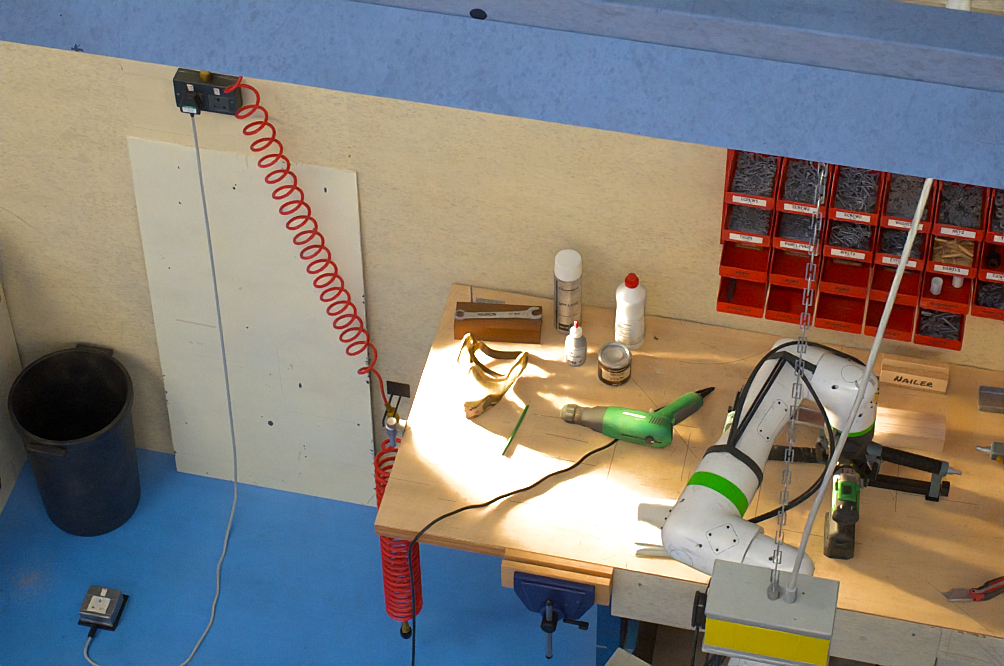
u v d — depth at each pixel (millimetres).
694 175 4973
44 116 5326
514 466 4997
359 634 5723
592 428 5037
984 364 5177
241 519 5987
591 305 5345
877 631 4743
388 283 5457
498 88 2128
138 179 5387
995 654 4704
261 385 5786
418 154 5126
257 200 5341
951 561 4799
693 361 5209
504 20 2145
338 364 5663
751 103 2092
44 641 5721
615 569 4804
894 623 4710
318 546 5921
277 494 6045
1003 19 2076
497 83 2129
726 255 4938
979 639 4681
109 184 5441
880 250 4788
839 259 4893
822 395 4471
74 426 6022
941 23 2074
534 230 5212
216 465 6048
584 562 4809
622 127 2102
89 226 5566
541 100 2119
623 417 5003
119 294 5723
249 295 5569
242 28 2177
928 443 4995
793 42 2082
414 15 2158
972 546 4826
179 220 5448
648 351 5232
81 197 5497
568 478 4971
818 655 3402
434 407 5121
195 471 6087
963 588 4749
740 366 5196
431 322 5521
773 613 3383
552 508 4913
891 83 2080
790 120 2083
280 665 5661
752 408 4400
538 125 4977
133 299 5724
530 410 5111
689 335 5266
